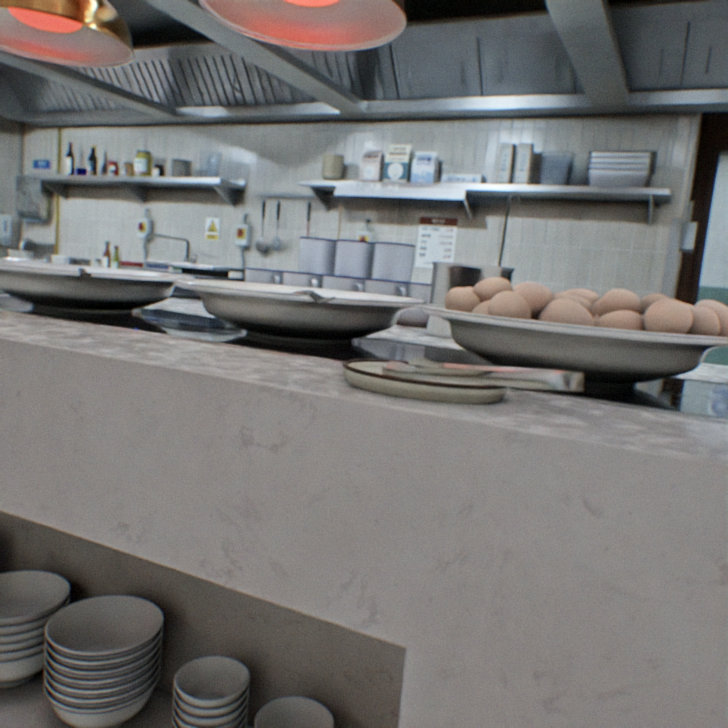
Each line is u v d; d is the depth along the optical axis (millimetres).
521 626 529
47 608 1136
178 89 4458
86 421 721
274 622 1079
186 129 4729
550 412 599
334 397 586
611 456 489
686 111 3351
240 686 1049
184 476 667
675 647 481
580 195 3465
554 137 3656
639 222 3507
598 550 498
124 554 1212
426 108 3783
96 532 728
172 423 668
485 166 3833
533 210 3737
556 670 520
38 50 1326
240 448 634
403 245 1778
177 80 4410
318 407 593
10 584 1245
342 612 600
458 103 3701
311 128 4299
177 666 1178
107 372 701
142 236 4905
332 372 725
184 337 921
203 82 4338
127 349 761
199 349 817
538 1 3424
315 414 595
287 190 4413
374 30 1076
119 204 5060
